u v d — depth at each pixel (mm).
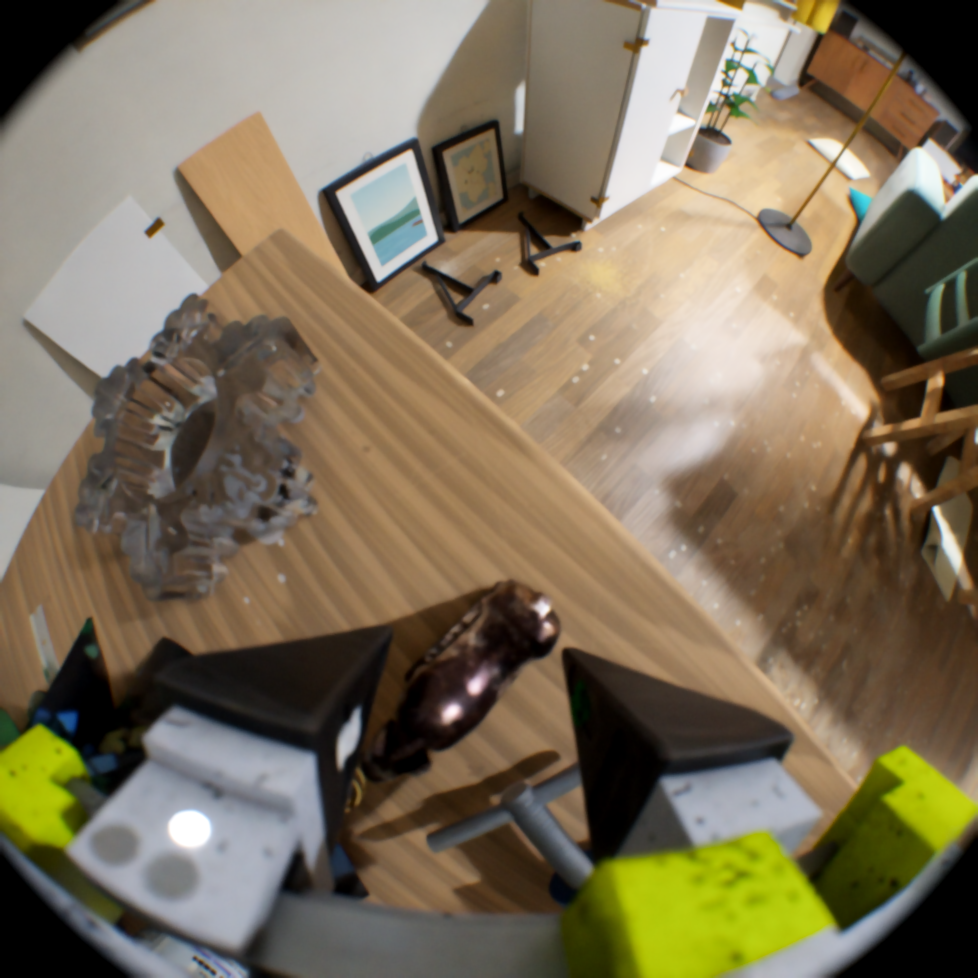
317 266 150
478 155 903
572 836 98
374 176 758
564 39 525
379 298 1035
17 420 448
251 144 487
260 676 50
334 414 133
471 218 1076
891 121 1189
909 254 653
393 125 681
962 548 788
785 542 849
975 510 821
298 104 493
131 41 175
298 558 122
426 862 97
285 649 65
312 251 154
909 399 933
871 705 718
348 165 702
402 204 876
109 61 176
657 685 71
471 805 103
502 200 1096
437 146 807
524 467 127
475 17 503
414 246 1013
